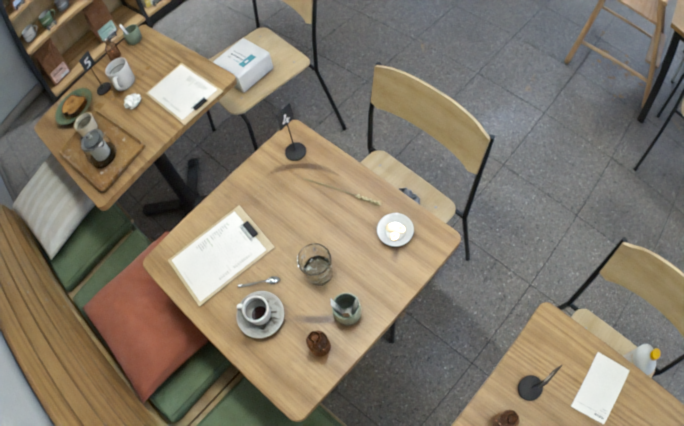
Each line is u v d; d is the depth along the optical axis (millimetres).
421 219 1239
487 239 1997
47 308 1291
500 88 2348
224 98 1865
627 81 2331
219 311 1174
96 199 1359
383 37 2568
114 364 1473
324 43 2582
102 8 2479
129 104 1483
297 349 1118
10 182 2396
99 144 1329
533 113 2266
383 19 2637
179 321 1365
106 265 1584
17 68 2423
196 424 1373
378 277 1181
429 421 1697
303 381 1084
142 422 1204
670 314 1116
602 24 2548
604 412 975
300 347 1120
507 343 1799
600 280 1868
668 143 2135
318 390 1072
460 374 1765
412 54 2493
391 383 1774
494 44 2492
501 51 2465
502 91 2339
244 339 1138
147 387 1316
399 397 1748
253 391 1362
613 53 2431
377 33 2586
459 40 2520
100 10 2475
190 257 1241
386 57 2496
